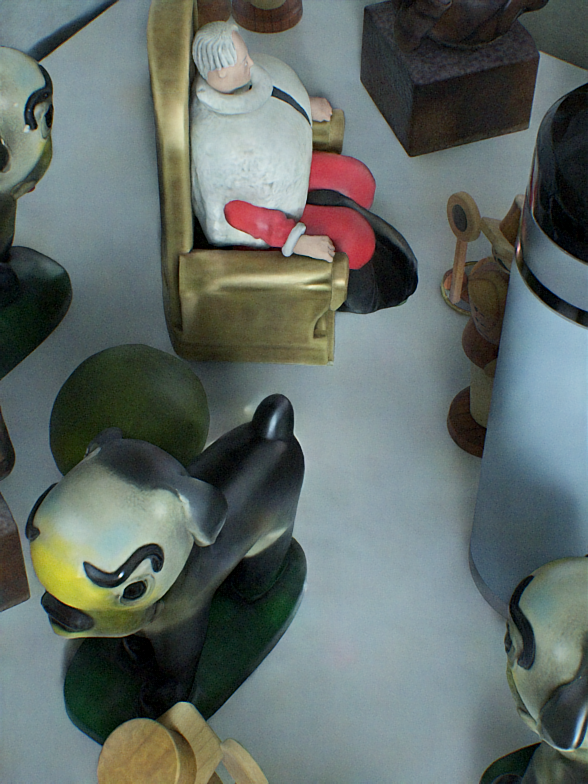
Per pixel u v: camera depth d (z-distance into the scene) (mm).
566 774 588
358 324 851
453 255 885
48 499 596
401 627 730
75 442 729
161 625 649
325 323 812
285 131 764
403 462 791
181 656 667
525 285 590
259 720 698
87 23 1054
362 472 787
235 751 533
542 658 563
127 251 884
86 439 725
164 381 732
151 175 924
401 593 742
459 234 719
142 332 845
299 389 821
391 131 951
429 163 934
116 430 621
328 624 730
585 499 643
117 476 594
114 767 540
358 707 703
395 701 705
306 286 781
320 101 848
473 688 710
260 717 699
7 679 710
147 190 916
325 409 812
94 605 596
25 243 887
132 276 872
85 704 688
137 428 721
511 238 704
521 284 593
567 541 665
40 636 725
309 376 827
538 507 657
